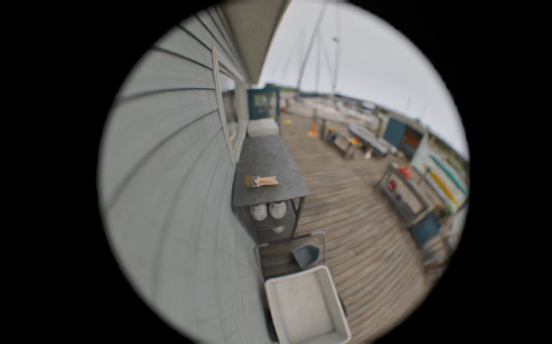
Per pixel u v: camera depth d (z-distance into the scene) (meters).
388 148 3.313
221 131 0.729
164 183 0.194
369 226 1.689
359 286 0.925
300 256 1.416
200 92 0.364
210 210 0.452
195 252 0.258
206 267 0.273
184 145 0.299
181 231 0.225
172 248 0.166
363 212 1.945
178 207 0.243
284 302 0.749
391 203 2.041
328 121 7.826
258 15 0.316
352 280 1.029
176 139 0.253
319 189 2.454
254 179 0.821
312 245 1.360
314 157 3.476
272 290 0.794
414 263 0.809
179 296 0.096
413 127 2.791
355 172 2.964
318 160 3.353
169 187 0.212
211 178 0.530
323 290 0.813
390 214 1.812
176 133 0.251
